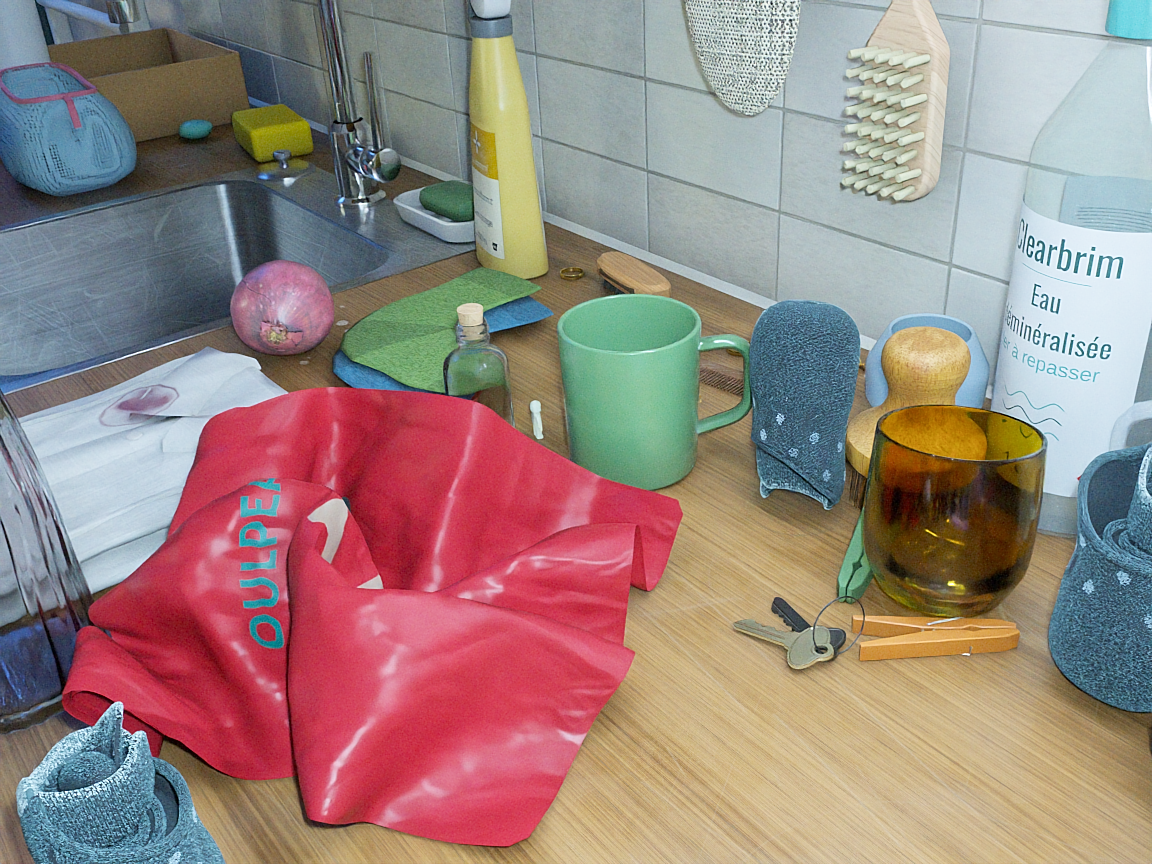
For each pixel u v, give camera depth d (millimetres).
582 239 1023
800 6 748
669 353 608
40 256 1155
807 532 610
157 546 616
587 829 445
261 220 1245
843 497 638
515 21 1009
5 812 468
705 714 496
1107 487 476
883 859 425
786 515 625
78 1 2097
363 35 1244
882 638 533
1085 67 609
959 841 430
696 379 637
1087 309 529
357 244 1067
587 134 982
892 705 495
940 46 630
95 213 1174
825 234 801
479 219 954
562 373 642
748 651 530
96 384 815
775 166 816
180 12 1693
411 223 1071
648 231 963
